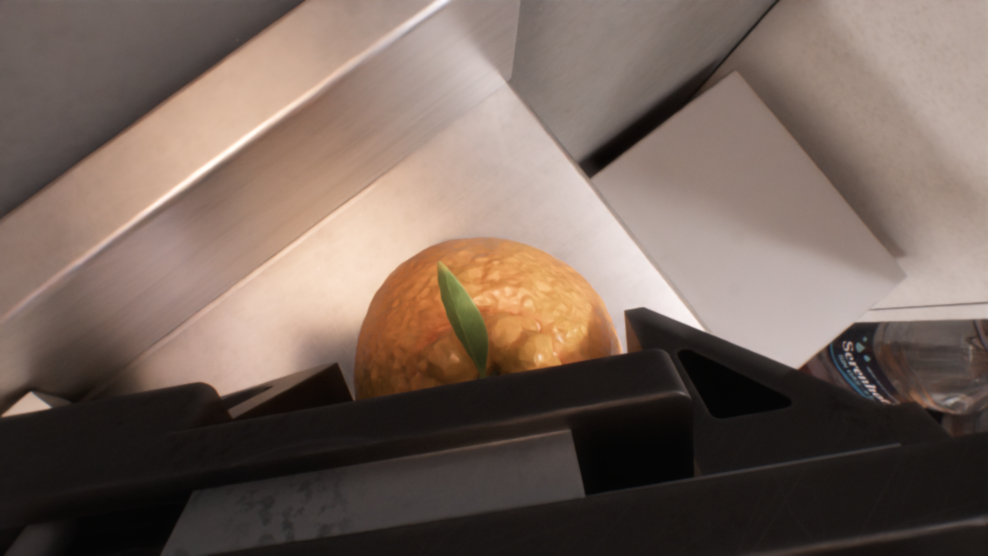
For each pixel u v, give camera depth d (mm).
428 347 102
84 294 109
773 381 85
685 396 53
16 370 117
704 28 395
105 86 96
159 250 114
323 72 104
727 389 92
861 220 541
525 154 165
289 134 109
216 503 55
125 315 129
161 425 64
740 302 531
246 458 56
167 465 58
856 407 77
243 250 143
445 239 162
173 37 96
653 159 545
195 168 102
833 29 465
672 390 53
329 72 104
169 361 158
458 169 164
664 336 101
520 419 53
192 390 69
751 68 578
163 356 158
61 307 108
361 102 118
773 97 578
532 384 57
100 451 62
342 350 159
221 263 140
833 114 524
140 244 107
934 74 415
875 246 538
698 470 74
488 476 51
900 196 519
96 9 82
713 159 546
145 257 113
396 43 107
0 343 104
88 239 101
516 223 163
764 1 463
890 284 534
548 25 203
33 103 89
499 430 54
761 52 551
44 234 101
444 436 54
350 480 54
